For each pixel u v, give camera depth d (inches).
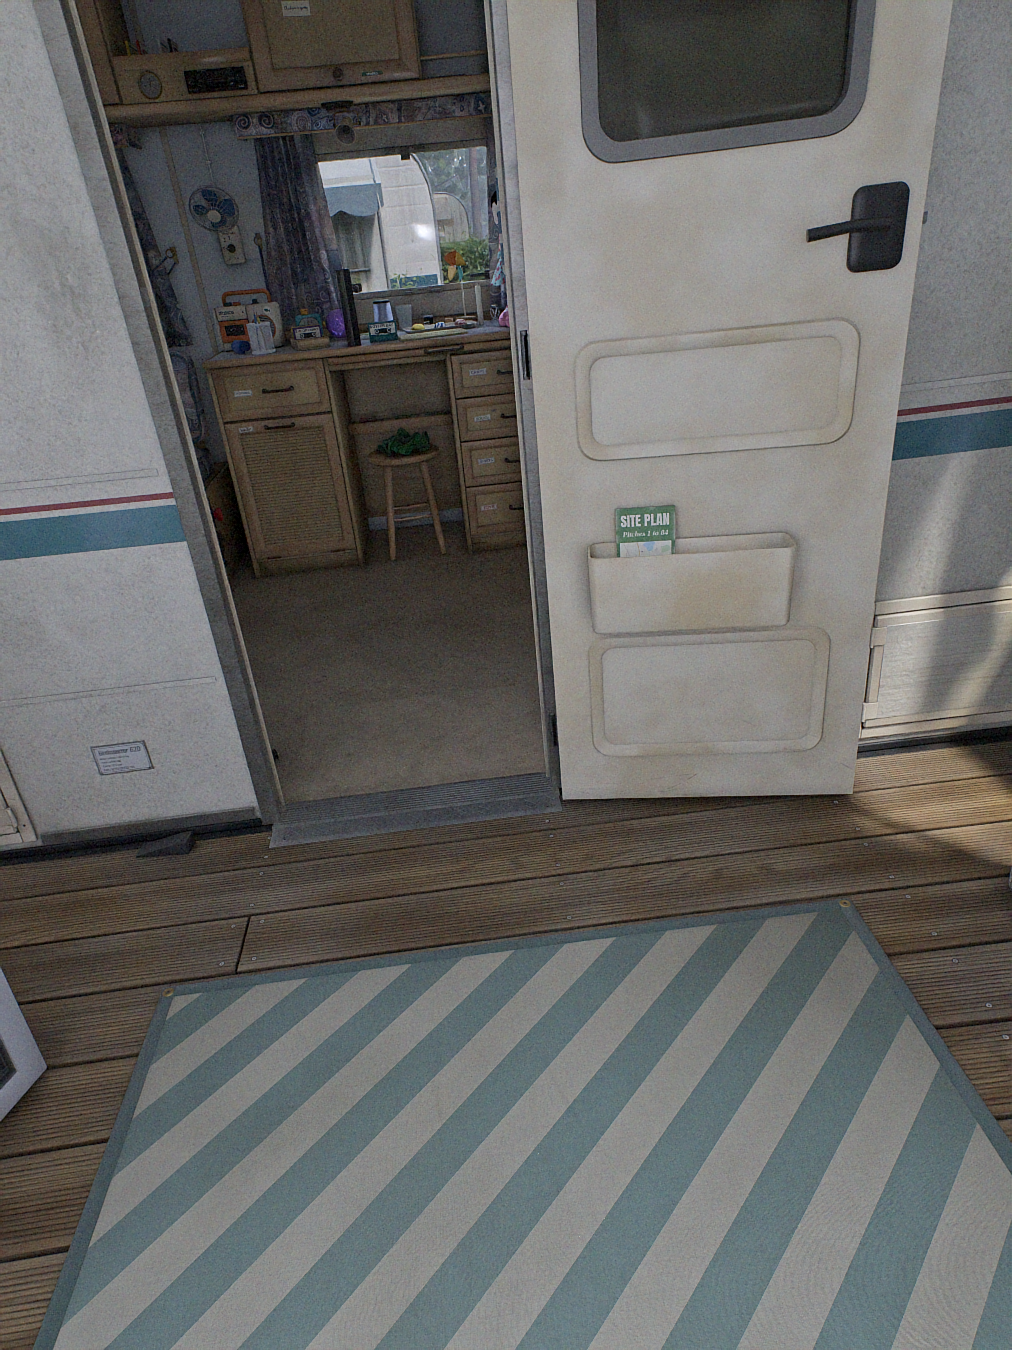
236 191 128.06
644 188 53.35
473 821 73.99
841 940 58.47
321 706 95.20
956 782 72.99
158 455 61.79
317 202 127.86
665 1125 47.86
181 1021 57.50
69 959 63.87
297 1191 46.54
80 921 67.50
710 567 60.39
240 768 73.83
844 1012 53.38
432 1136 48.52
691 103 55.04
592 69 50.69
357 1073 52.59
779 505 61.46
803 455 59.75
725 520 62.29
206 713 71.22
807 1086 49.22
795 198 52.93
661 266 55.19
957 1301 39.57
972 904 60.61
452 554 136.76
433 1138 48.41
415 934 62.71
